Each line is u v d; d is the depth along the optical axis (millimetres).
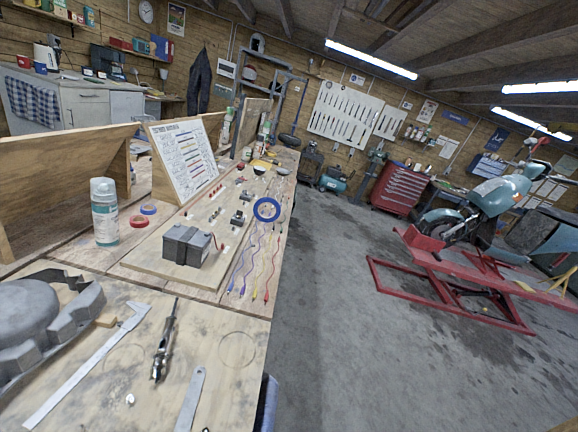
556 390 1872
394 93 3770
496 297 2771
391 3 1868
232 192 1140
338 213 3703
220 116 1489
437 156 4185
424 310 2246
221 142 1908
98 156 701
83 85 2113
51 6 1996
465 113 3832
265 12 3274
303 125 4096
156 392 403
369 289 2261
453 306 2460
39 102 1927
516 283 2255
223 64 3667
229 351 502
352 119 3954
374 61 2829
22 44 2007
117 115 2642
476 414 1478
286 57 3644
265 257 817
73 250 595
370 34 2688
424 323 2083
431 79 3592
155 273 601
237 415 411
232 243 798
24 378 364
